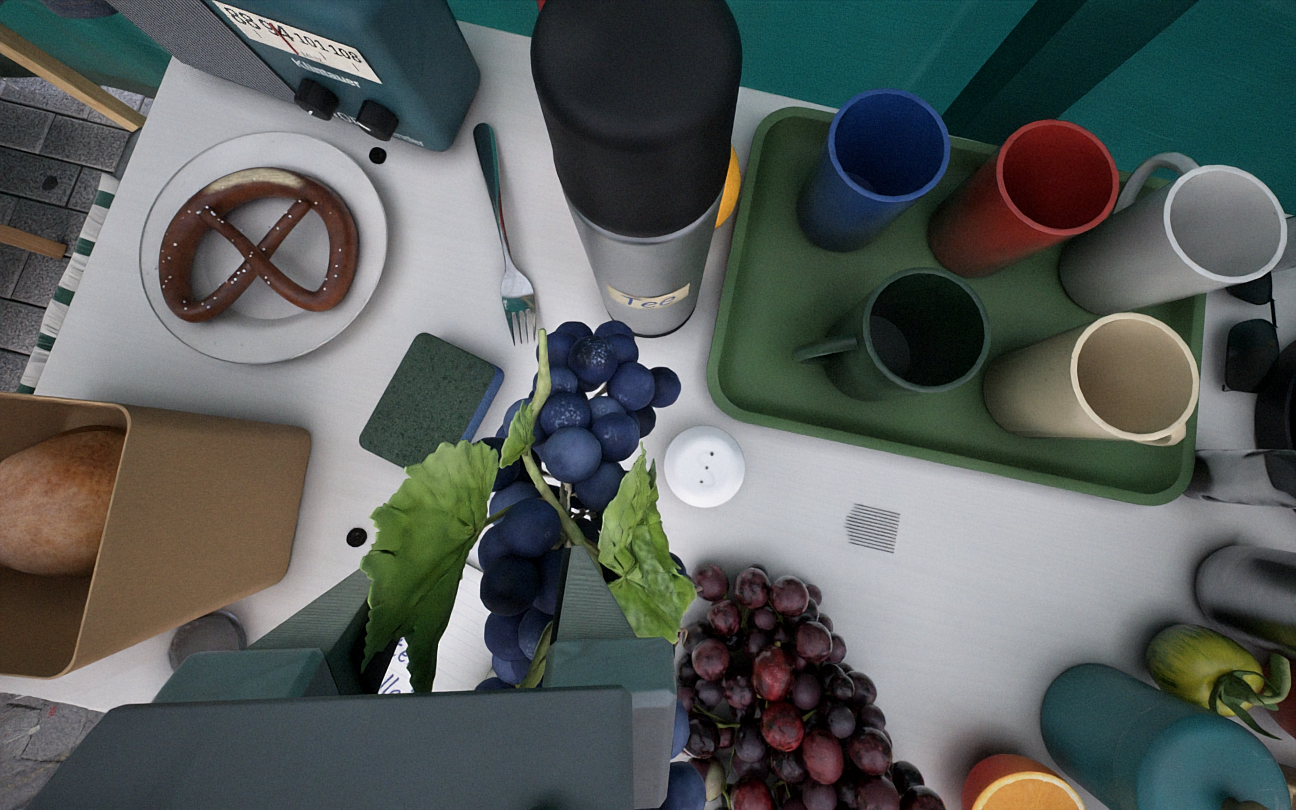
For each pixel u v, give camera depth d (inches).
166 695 3.04
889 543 15.79
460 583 15.31
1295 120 21.16
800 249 16.85
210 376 16.15
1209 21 18.67
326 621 3.76
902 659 15.36
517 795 2.23
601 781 2.29
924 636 15.45
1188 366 12.69
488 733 2.44
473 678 14.97
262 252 15.55
